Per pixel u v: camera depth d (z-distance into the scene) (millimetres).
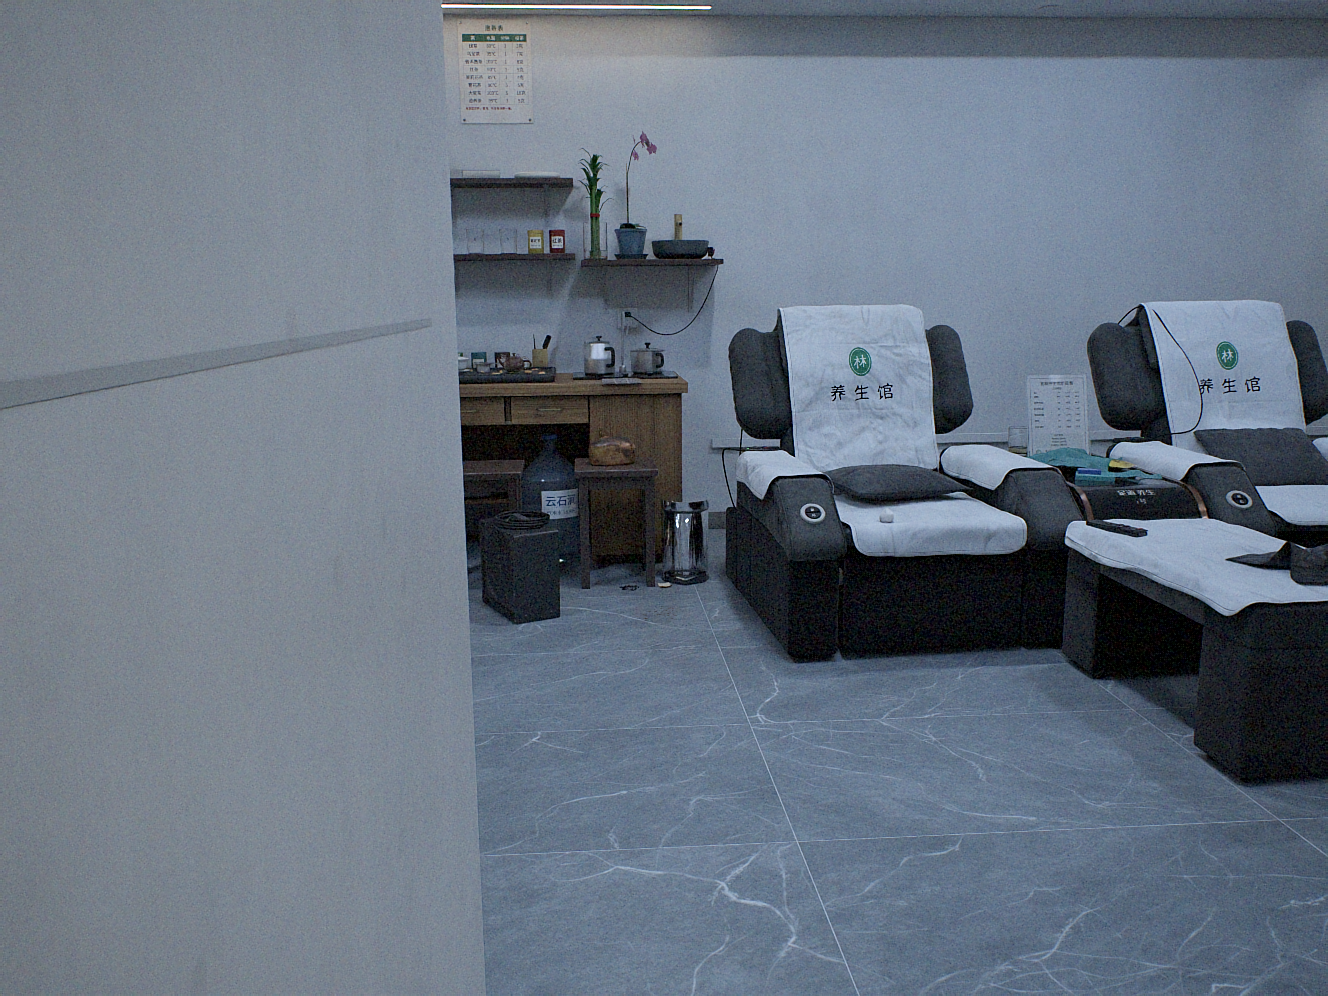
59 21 206
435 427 623
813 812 2280
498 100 4583
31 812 192
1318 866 2047
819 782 2418
